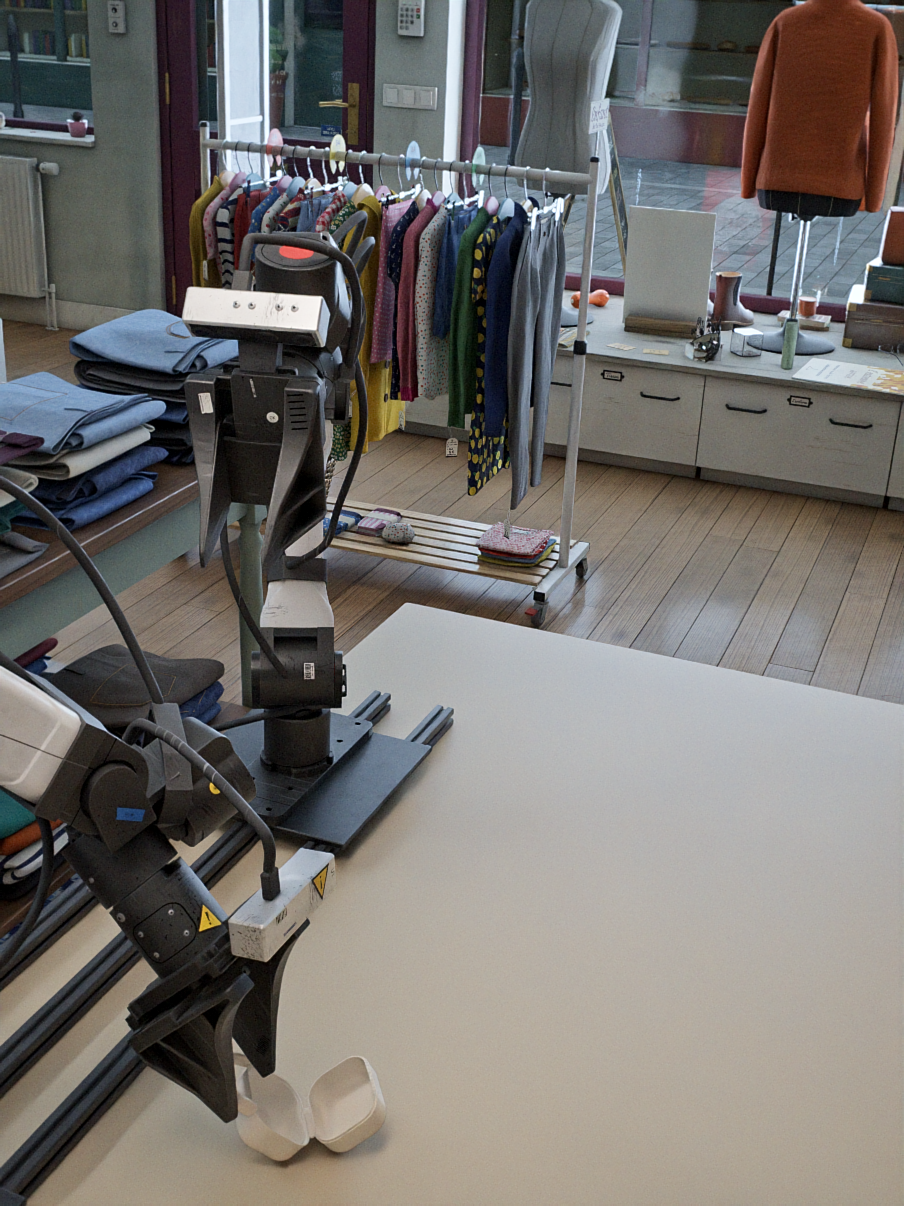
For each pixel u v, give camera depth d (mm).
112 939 1145
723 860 1322
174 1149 974
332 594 3929
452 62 5548
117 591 2358
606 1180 965
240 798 872
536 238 3567
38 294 6463
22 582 2032
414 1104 1022
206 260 3773
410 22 5476
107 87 6071
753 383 4723
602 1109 1025
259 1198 939
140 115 6061
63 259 6455
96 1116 990
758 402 4739
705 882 1288
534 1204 944
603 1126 1010
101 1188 941
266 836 859
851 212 4815
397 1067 1055
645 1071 1063
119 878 906
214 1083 929
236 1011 975
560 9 4872
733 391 4757
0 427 2190
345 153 3717
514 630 1763
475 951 1184
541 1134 1001
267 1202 936
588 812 1388
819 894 1279
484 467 3786
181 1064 933
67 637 3614
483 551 3870
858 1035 1109
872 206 4802
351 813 1319
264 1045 972
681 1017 1120
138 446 2535
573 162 4984
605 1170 973
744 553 4342
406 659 1676
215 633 3672
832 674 3605
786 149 4776
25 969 1139
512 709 1574
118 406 2266
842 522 4629
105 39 5996
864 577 4208
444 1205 940
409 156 3642
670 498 4772
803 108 4715
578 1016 1116
